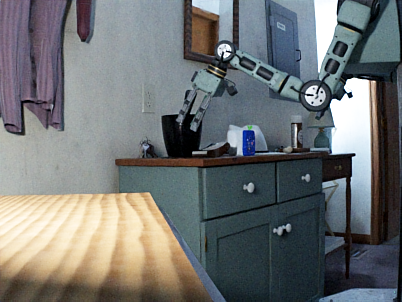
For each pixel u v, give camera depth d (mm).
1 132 1229
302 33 2825
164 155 1779
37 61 1261
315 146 2655
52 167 1368
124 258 269
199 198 1324
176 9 1851
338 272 2771
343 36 1235
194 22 1920
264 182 1600
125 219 424
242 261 1483
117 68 1591
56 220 416
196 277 227
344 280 2589
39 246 299
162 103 1776
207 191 1336
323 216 2010
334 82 1262
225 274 1405
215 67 1355
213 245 1344
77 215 450
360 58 1342
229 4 2127
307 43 2880
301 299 1847
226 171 1415
